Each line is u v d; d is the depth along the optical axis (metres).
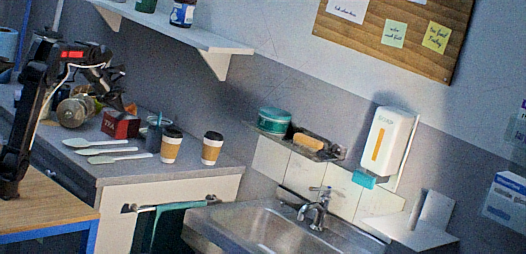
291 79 2.484
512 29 1.929
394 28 2.178
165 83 2.936
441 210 2.099
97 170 2.273
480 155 2.014
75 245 2.355
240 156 2.662
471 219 2.039
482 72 2.000
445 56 2.064
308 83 2.434
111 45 3.184
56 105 2.674
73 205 2.120
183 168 2.466
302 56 2.447
